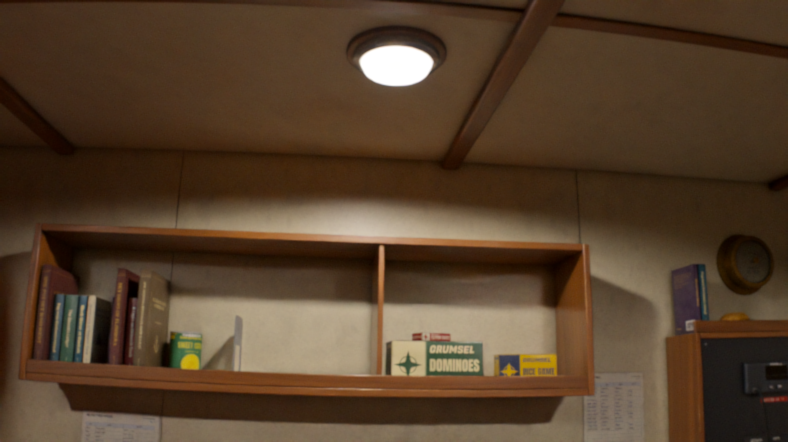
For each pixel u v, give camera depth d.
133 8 0.928
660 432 1.513
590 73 1.124
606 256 1.607
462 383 1.298
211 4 0.925
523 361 1.388
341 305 1.510
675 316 1.566
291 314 1.492
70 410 1.384
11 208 1.478
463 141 1.422
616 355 1.549
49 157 1.518
